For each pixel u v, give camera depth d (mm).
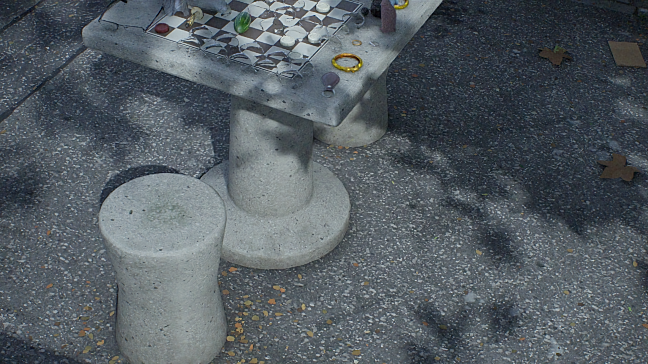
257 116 2633
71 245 2847
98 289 2716
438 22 3971
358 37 2419
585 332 2684
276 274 2799
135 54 2353
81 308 2658
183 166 3160
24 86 3467
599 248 2956
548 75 3702
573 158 3302
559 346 2640
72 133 3267
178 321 2403
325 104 2189
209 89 3511
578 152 3330
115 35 2369
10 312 2632
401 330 2656
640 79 3715
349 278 2802
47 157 3160
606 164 3276
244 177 2783
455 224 3008
